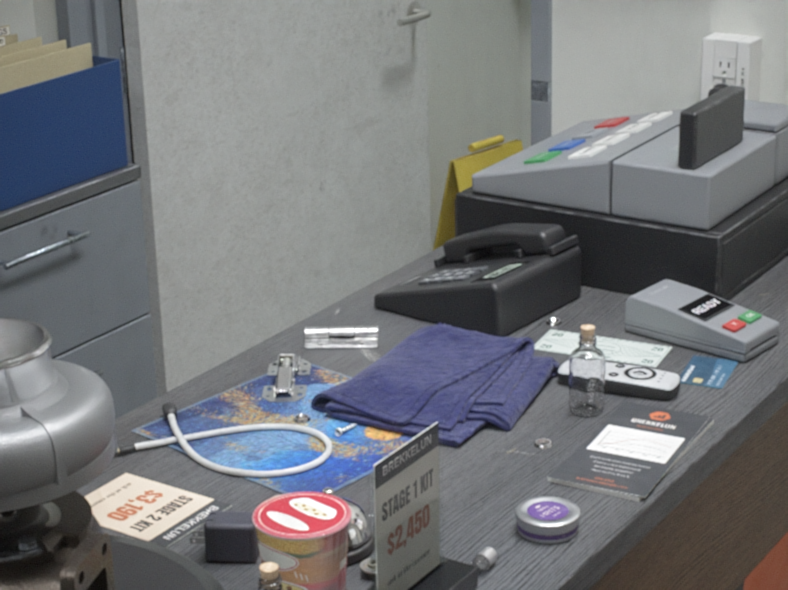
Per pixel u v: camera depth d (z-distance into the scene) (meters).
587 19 2.650
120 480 1.768
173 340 3.589
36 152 2.972
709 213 2.163
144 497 1.731
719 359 2.034
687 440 1.816
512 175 2.304
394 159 4.138
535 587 1.548
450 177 4.407
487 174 2.328
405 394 1.891
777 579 2.123
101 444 1.309
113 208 3.144
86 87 3.048
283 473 1.765
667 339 2.084
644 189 2.200
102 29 3.304
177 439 1.846
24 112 2.931
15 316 2.979
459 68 4.674
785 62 2.494
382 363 1.956
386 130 4.088
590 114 2.698
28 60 3.006
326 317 2.197
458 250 2.285
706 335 2.044
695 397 1.934
